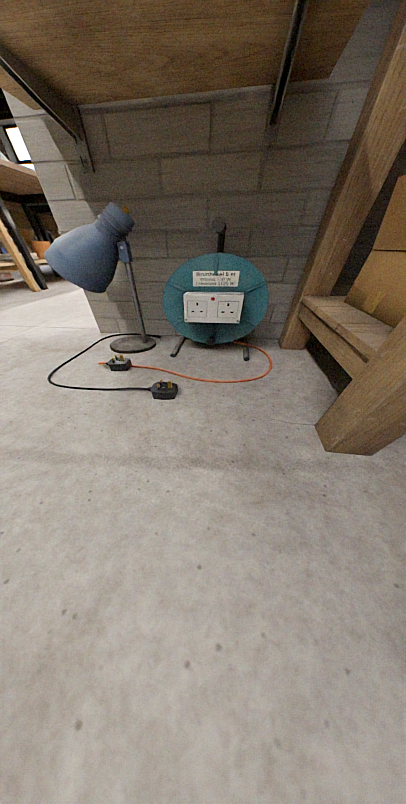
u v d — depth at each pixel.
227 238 0.561
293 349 0.689
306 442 0.364
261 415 0.424
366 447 0.319
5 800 0.131
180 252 0.601
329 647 0.178
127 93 0.387
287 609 0.197
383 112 0.333
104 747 0.144
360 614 0.194
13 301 1.399
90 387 0.518
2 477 0.316
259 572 0.220
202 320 0.562
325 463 0.329
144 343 0.711
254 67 0.336
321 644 0.180
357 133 0.371
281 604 0.200
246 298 0.540
